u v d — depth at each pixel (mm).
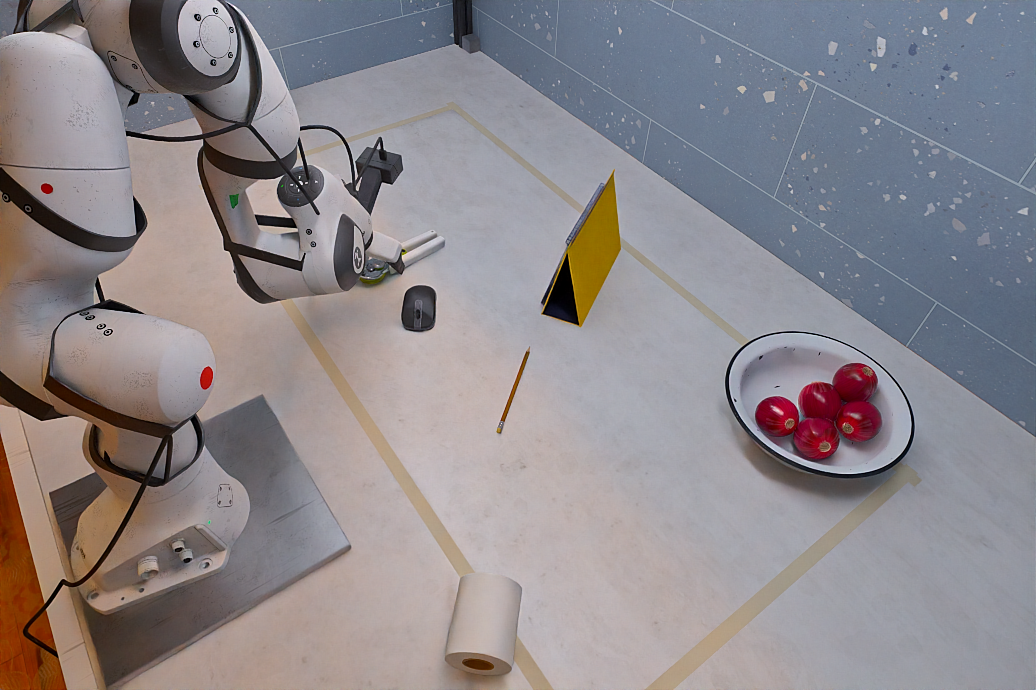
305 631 844
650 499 979
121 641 816
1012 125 911
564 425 1061
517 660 827
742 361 1074
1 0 1289
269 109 759
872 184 1113
